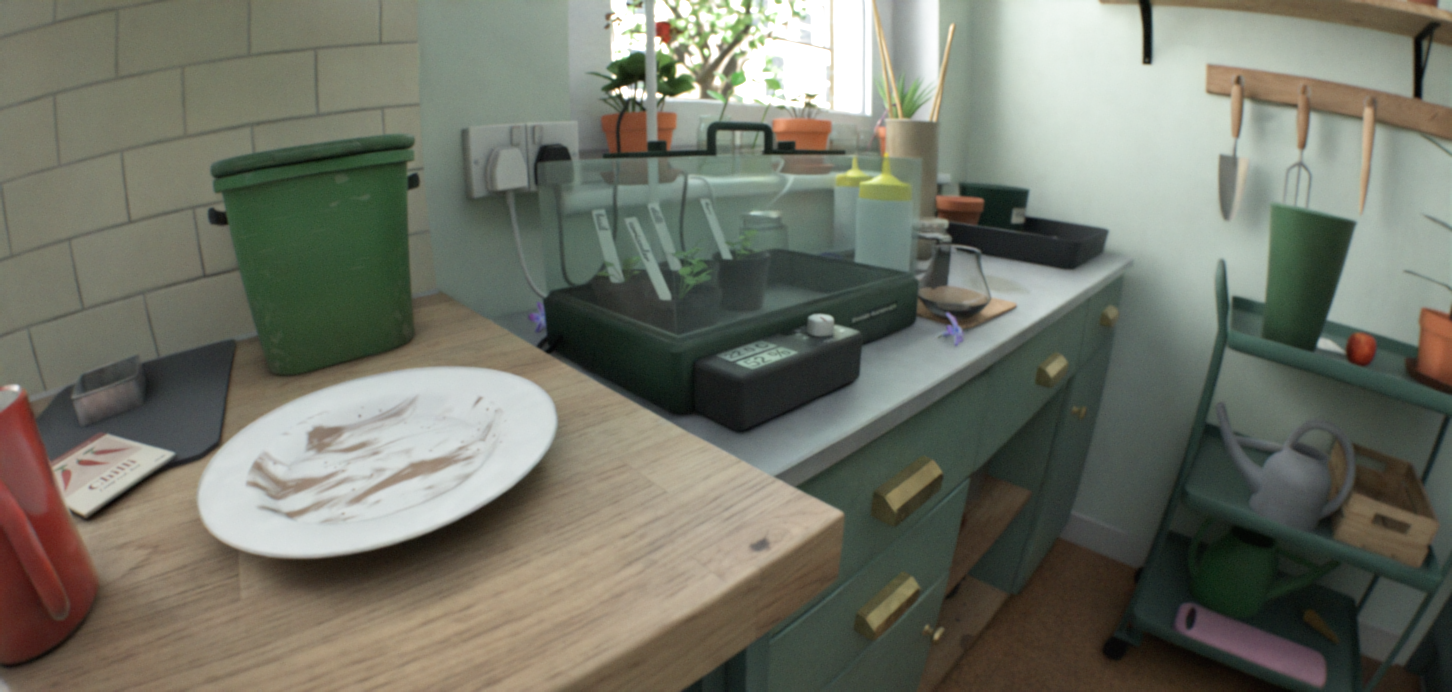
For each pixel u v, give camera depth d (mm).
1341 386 878
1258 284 1005
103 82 319
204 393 350
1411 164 650
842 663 579
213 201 442
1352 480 673
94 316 368
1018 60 1312
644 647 179
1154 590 1083
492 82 634
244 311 493
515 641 174
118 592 153
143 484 231
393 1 513
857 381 515
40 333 322
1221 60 933
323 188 371
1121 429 1347
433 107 594
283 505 226
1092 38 1149
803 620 486
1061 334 856
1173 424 1233
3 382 293
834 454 418
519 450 263
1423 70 543
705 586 205
